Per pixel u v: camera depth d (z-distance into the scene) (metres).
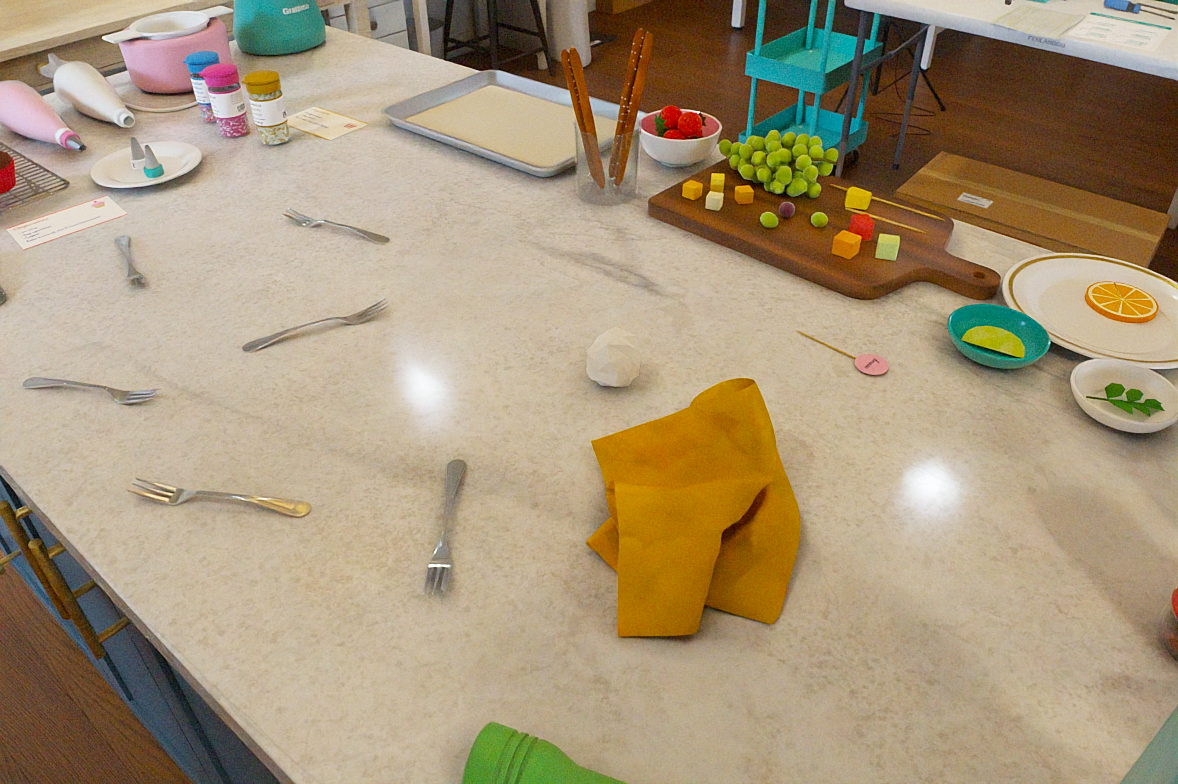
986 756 0.534
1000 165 3.391
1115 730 0.546
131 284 0.951
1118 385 0.803
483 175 1.177
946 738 0.544
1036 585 0.638
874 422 0.782
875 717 0.556
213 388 0.820
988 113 3.818
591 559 0.659
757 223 1.034
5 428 0.774
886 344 0.875
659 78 4.130
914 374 0.837
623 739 0.545
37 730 1.529
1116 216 2.788
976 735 0.545
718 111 3.806
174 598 0.629
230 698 0.566
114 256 1.014
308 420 0.784
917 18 2.491
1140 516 0.691
